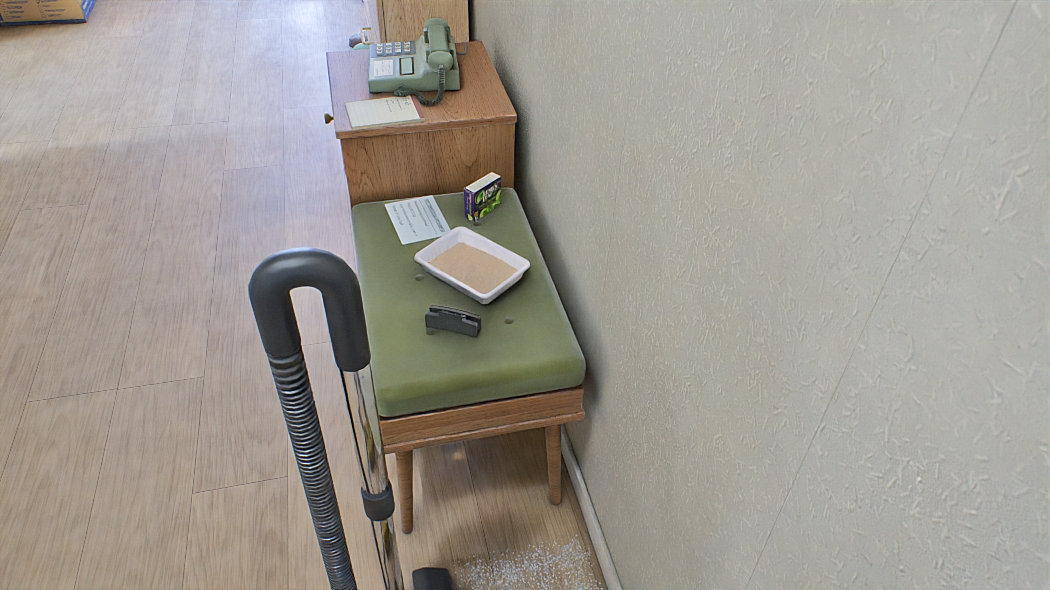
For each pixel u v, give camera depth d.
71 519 1.551
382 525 1.057
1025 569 0.481
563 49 1.296
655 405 1.091
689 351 0.944
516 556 1.508
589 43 1.158
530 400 1.316
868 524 0.632
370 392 0.881
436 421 1.294
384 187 1.626
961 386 0.510
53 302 2.029
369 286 1.414
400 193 1.645
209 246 2.223
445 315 1.298
